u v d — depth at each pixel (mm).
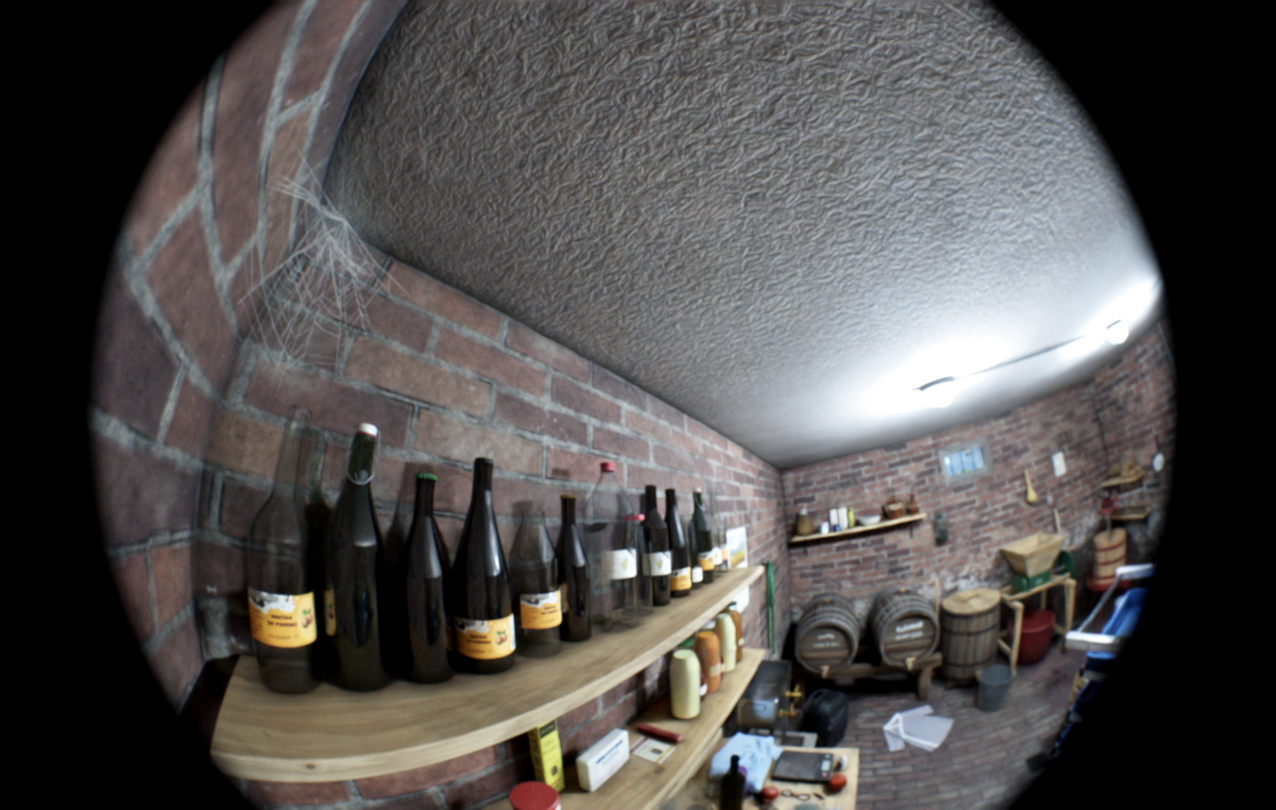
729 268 471
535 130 240
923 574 1729
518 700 219
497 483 470
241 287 129
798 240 397
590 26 134
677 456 1025
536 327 612
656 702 600
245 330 169
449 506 391
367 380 322
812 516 2591
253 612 96
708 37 143
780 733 978
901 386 953
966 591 1331
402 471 343
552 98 206
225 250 80
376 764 75
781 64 157
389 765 81
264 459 185
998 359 678
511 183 303
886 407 1196
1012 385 928
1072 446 863
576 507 604
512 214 350
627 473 775
